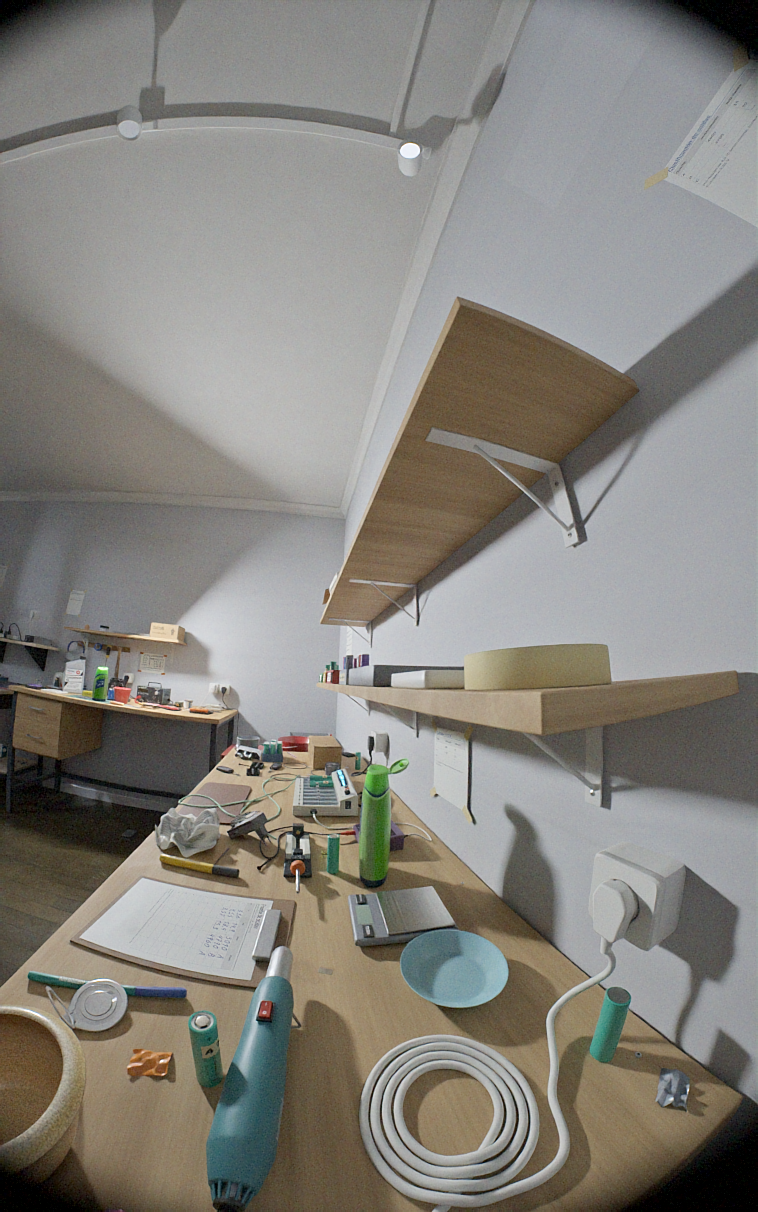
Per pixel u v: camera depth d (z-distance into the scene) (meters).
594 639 0.298
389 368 1.331
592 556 0.309
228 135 0.426
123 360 1.201
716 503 0.169
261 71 0.268
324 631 2.462
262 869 0.424
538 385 0.250
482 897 0.349
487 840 0.415
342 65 0.268
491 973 0.202
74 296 0.822
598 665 0.148
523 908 0.299
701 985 0.084
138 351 1.170
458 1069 0.106
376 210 0.685
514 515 0.462
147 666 2.121
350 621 1.418
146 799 1.850
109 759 1.869
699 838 0.143
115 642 2.114
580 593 0.324
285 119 0.398
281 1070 0.096
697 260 0.129
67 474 2.043
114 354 1.155
